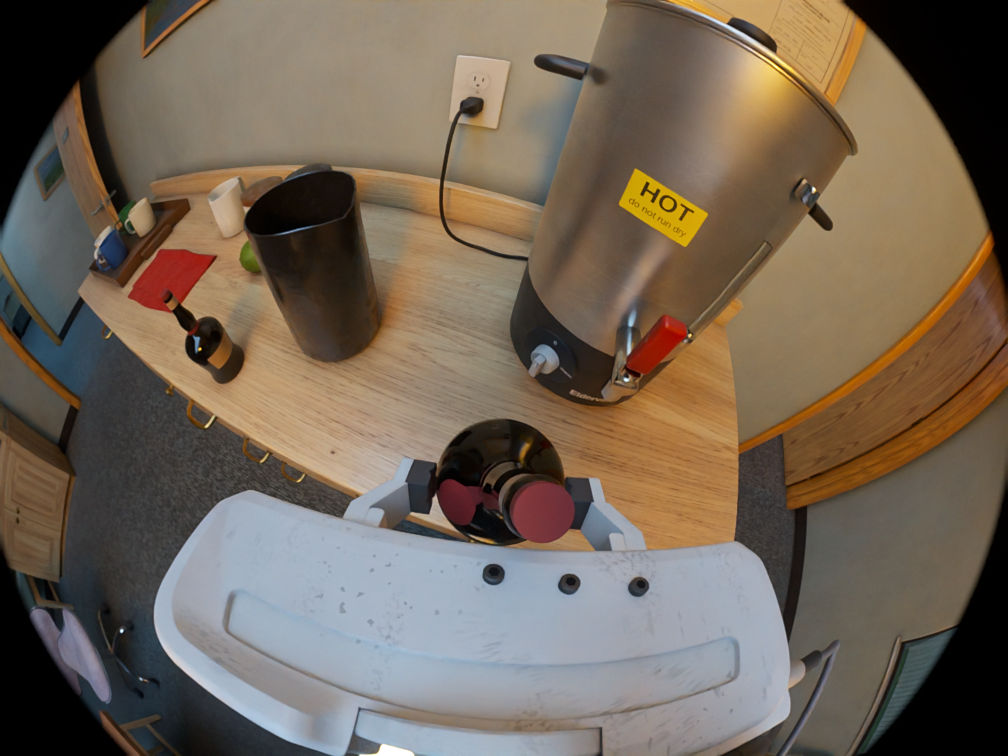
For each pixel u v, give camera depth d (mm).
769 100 68
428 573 78
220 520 73
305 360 371
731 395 459
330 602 64
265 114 375
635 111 128
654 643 59
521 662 57
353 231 245
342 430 342
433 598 71
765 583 68
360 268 289
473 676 54
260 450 1076
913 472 470
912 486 453
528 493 61
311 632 56
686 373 459
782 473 1411
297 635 54
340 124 413
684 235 168
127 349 1078
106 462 772
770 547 1189
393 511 119
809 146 76
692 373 462
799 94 52
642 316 240
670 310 225
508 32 242
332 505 1049
